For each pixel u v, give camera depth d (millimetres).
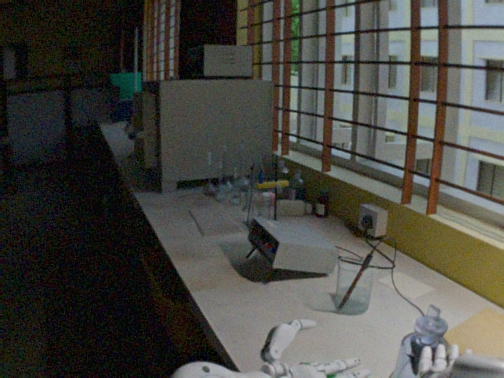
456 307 996
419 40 1213
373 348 852
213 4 2469
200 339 1276
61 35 8682
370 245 1405
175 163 1984
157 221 1612
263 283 1151
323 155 1764
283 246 1107
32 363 1757
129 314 2304
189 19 2895
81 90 6038
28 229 3507
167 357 1268
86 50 9035
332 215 1718
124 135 3884
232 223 1610
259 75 2612
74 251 3110
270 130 2133
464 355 276
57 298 2400
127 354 1938
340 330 926
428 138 1221
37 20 8329
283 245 1106
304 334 913
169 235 1476
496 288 995
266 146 2147
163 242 1414
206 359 1270
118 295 2507
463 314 960
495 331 676
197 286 1123
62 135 6094
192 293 1087
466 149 1083
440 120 1167
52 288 2516
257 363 810
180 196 1945
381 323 947
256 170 2160
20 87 5619
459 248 1121
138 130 2084
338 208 1695
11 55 6189
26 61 8483
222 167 2083
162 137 1927
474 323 711
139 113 2016
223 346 868
